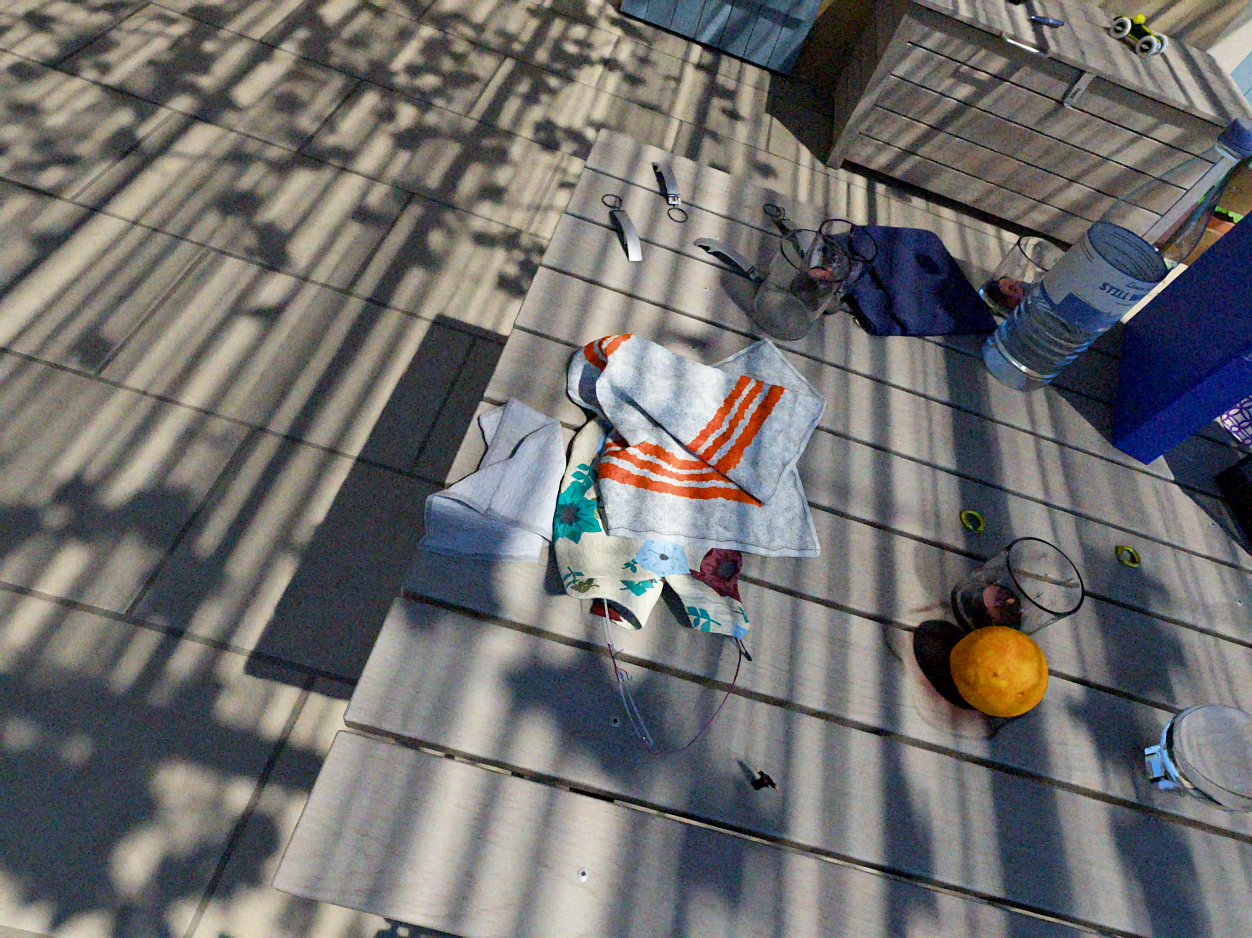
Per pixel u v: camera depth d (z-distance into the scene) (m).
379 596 1.276
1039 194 2.452
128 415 1.341
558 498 0.595
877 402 0.781
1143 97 2.167
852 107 2.377
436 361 1.598
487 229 1.880
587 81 2.416
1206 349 0.773
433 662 0.508
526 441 0.607
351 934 1.005
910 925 0.494
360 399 1.492
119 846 0.993
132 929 0.949
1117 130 2.251
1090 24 2.326
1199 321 0.819
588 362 0.672
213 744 1.088
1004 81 2.205
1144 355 0.896
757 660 0.574
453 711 0.493
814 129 2.642
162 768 1.055
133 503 1.254
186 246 1.594
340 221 1.758
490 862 0.450
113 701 1.085
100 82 1.809
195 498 1.288
